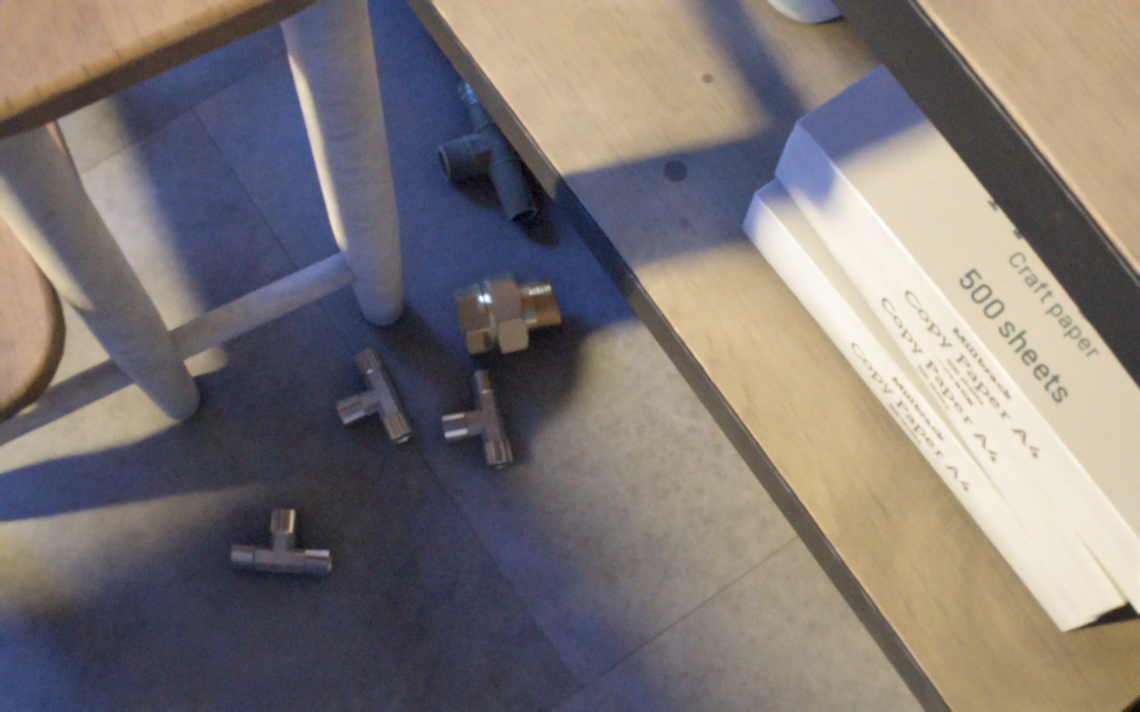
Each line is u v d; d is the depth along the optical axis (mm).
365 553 940
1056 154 449
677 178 917
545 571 943
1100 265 453
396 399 959
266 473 951
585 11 948
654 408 978
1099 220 444
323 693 912
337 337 980
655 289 895
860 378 886
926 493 867
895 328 826
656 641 933
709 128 928
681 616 939
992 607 849
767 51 946
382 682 917
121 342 792
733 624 939
